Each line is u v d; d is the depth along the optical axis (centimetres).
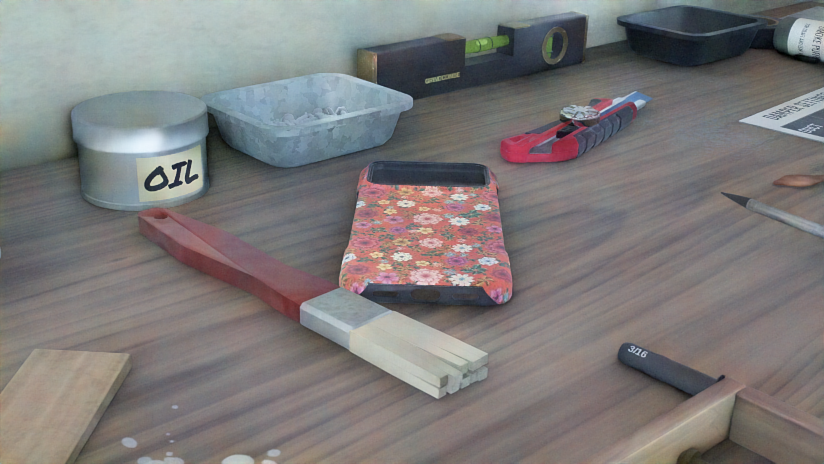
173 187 56.2
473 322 45.2
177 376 40.6
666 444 33.6
